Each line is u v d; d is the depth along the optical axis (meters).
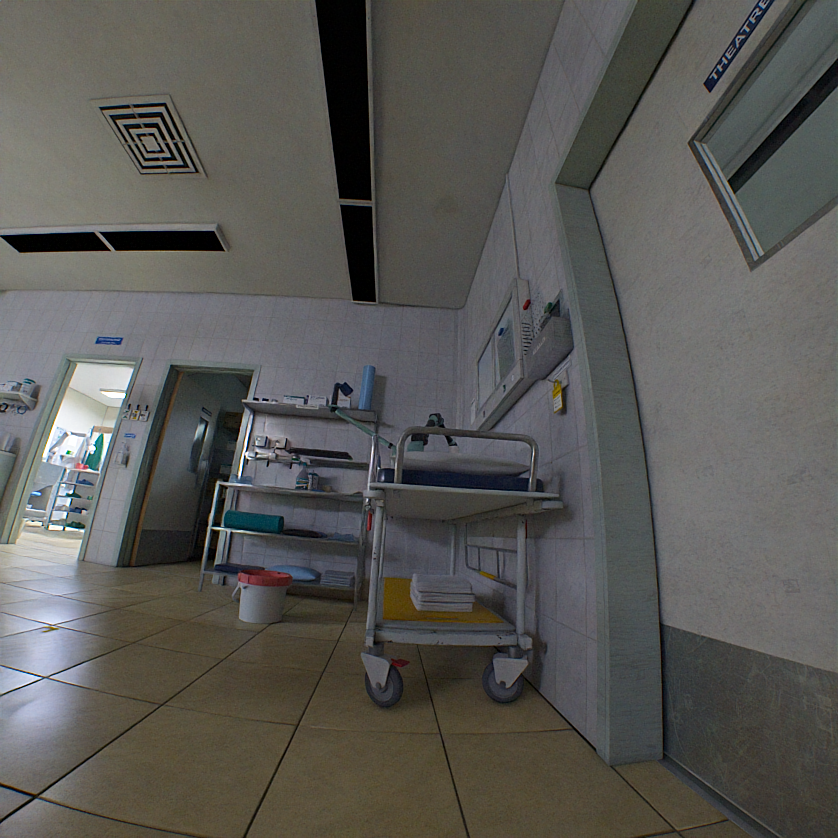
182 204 2.479
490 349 2.141
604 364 1.077
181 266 3.185
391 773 0.682
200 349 3.363
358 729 0.860
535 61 1.522
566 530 1.141
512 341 1.706
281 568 2.474
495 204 2.430
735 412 0.689
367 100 1.730
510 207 2.052
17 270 3.136
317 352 3.438
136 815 0.457
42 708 0.673
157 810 0.479
